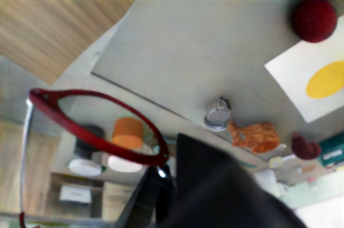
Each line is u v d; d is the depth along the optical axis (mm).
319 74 296
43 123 1311
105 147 53
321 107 403
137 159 60
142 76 266
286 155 712
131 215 60
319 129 524
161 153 71
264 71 287
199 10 182
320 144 619
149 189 76
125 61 233
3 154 1017
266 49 244
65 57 228
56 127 1406
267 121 443
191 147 58
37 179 1197
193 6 176
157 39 211
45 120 1282
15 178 1047
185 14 185
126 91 289
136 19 179
